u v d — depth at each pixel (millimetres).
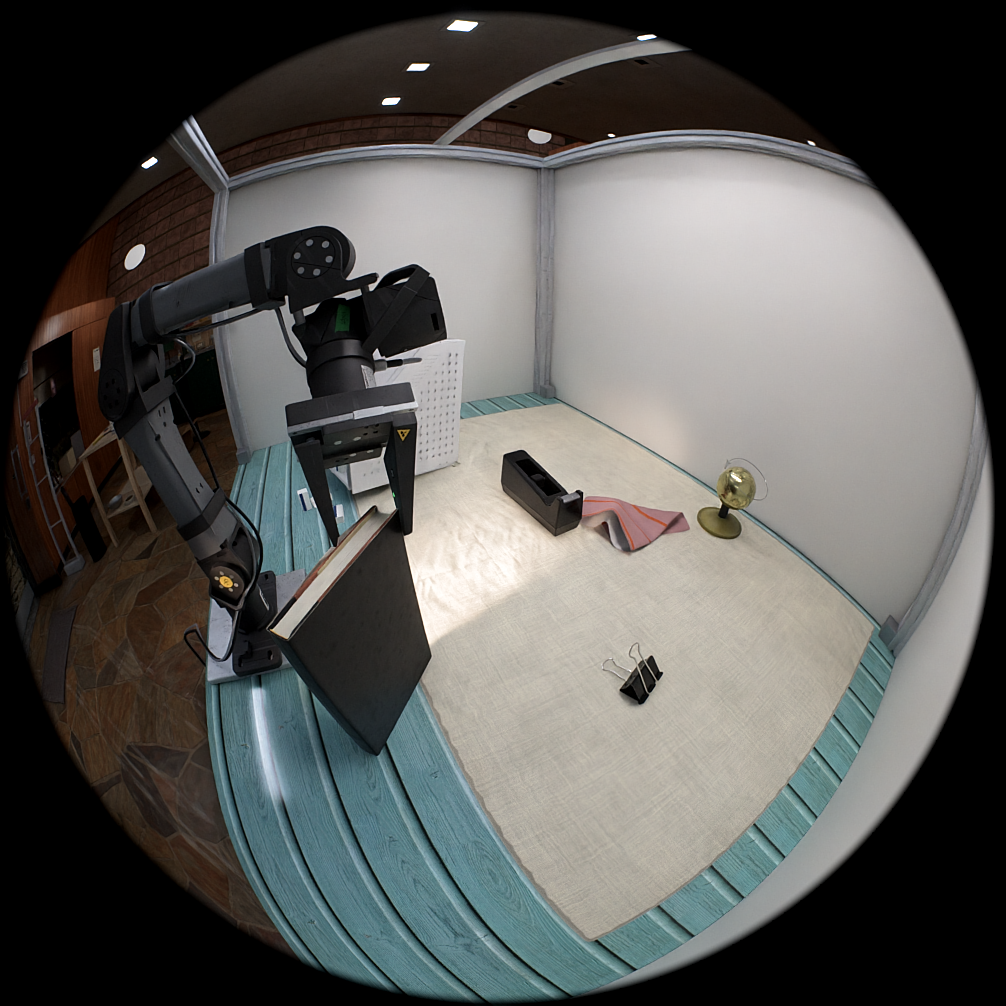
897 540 346
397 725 359
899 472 328
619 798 281
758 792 241
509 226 933
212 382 3687
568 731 354
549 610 503
